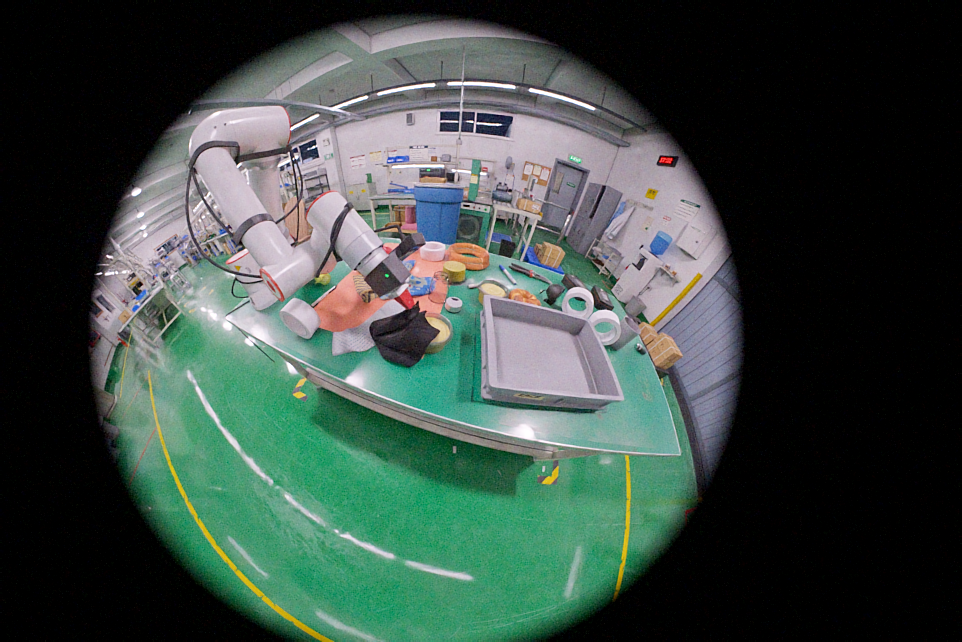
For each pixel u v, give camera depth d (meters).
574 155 1.958
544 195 3.061
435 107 2.182
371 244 0.261
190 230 0.140
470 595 0.347
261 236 0.211
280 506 0.616
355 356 0.392
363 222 0.256
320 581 0.369
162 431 0.649
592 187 2.167
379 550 0.535
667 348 0.826
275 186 0.298
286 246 0.250
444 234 1.862
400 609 0.305
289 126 0.183
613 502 0.497
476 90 1.619
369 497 0.723
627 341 0.340
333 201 0.218
